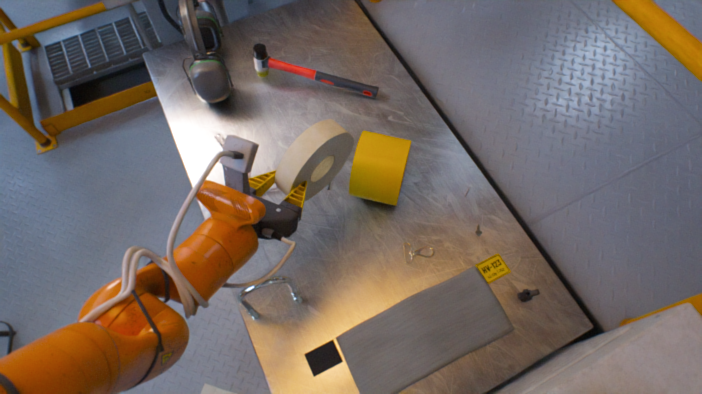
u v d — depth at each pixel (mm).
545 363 818
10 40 1537
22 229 1793
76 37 2275
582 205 1052
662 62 1267
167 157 1956
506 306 861
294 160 653
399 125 1060
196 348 1583
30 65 2207
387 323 837
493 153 1119
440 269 895
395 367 801
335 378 800
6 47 2030
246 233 547
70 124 2004
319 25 1215
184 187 1887
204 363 1560
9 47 2047
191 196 442
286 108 1082
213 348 1584
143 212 1831
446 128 1056
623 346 579
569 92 1213
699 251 999
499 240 925
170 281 477
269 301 864
